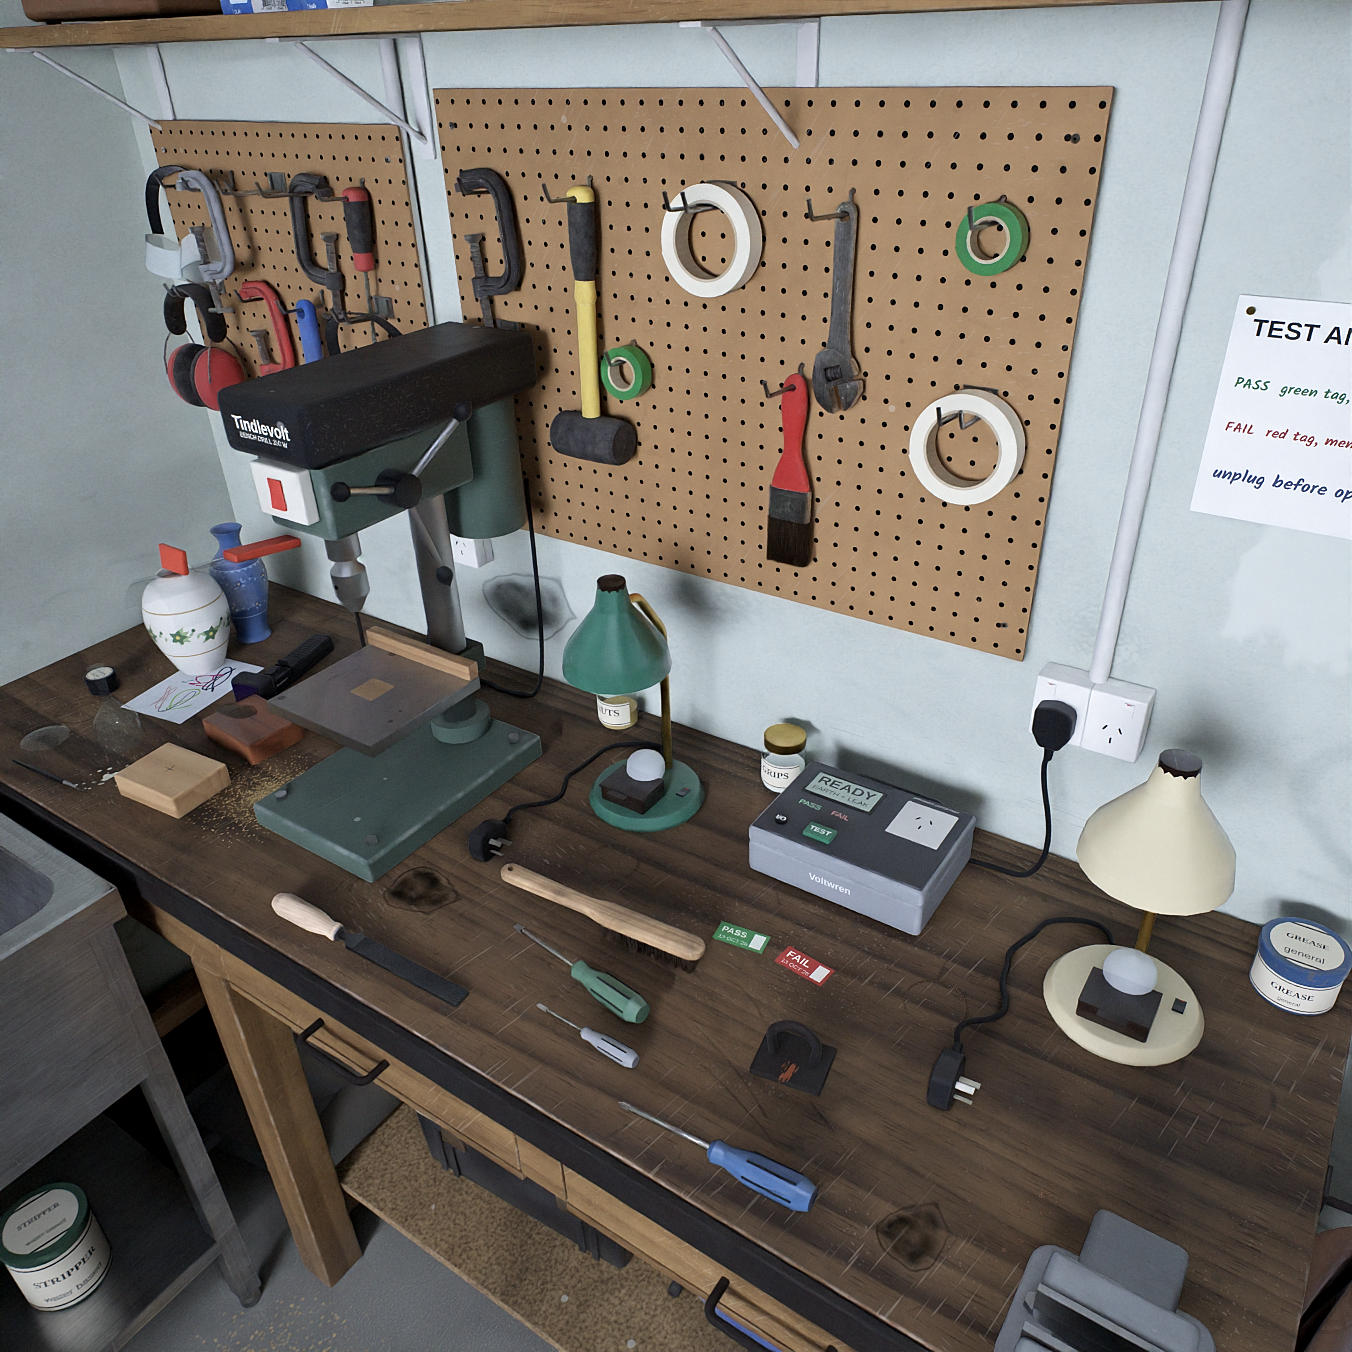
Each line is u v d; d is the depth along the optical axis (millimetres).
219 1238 1652
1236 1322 834
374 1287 1784
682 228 1161
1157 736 1165
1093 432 1059
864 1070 1045
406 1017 1119
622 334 1298
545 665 1698
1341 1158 1273
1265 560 1022
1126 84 914
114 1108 2084
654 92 1135
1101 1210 839
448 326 1356
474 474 1358
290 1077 1563
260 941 1223
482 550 1624
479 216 1341
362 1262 1821
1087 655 1169
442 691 1348
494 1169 1658
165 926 1428
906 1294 860
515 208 1304
